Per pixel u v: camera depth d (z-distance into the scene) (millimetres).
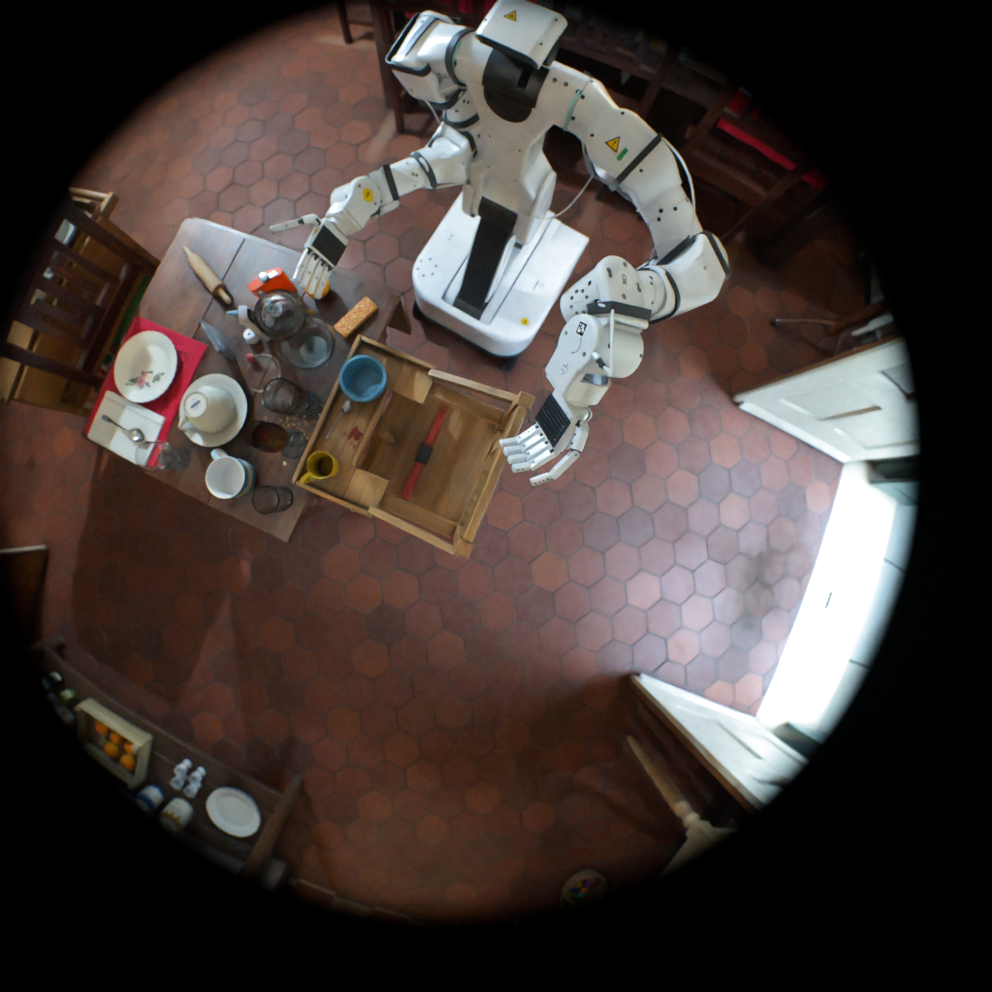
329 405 1000
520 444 729
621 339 546
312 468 954
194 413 936
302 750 1676
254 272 1065
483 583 1735
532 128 736
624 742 1678
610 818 1650
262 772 1666
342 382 982
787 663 1697
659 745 1676
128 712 1538
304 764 1671
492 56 637
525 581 1735
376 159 1893
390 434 1206
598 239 1858
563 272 1450
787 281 1848
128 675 1697
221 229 1100
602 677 1703
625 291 542
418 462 1196
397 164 933
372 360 987
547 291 1444
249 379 1041
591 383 585
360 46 1959
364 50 1956
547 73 628
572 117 664
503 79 656
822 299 1842
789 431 1755
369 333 1050
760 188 1390
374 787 1663
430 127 1908
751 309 1834
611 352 504
